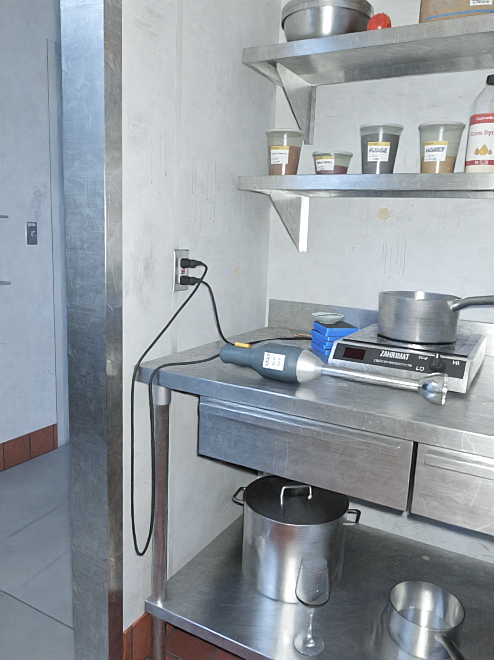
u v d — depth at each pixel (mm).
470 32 1267
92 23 1142
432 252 1673
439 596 1426
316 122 1792
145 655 1563
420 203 1669
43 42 2605
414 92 1631
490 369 1436
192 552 1741
